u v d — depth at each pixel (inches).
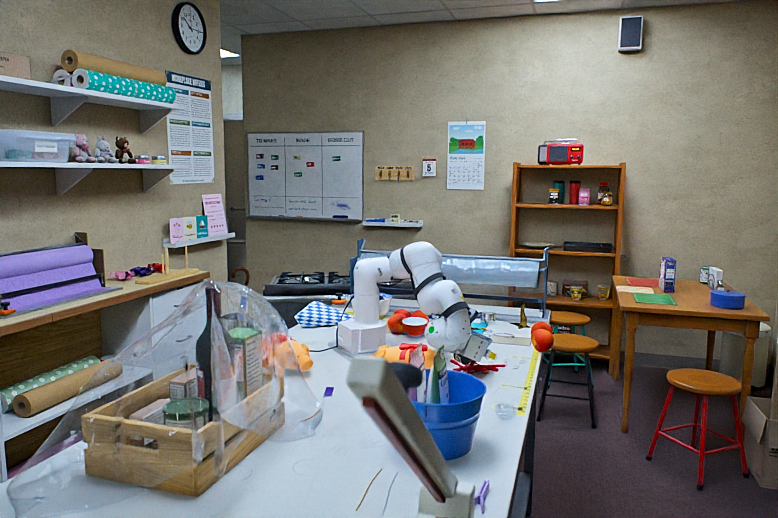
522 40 181.33
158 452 42.51
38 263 101.46
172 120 141.04
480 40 185.04
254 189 214.98
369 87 197.68
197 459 41.37
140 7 129.19
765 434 111.14
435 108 192.00
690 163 171.91
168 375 52.87
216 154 158.81
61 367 108.72
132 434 42.74
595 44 175.37
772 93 163.61
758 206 168.15
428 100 192.34
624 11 171.94
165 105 123.57
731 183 169.43
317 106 204.07
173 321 125.35
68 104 107.23
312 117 205.15
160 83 126.51
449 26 187.32
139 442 45.30
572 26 176.61
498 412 57.02
